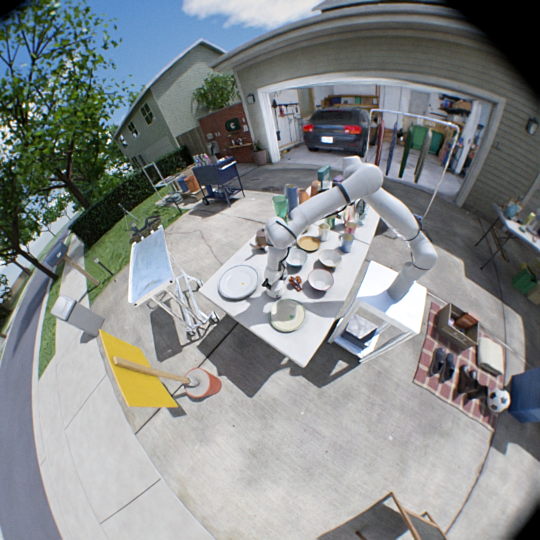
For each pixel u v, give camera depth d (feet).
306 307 2.555
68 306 5.848
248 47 4.085
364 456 2.430
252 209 9.010
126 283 8.870
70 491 2.930
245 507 2.473
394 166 8.795
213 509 2.553
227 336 5.350
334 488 2.229
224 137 13.936
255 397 4.134
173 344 5.755
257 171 12.841
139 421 4.467
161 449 3.817
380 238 5.515
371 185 0.980
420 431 2.124
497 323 1.972
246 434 3.640
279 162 13.226
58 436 4.615
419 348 3.178
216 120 12.321
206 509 2.573
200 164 8.258
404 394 2.808
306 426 3.348
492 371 1.552
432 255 1.166
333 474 2.450
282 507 2.287
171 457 3.630
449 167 6.441
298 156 13.424
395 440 2.319
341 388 3.564
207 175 8.520
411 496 1.290
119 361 1.850
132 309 7.455
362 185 1.007
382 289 2.193
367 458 2.372
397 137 11.098
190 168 15.056
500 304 2.073
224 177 8.326
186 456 3.589
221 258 7.380
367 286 2.312
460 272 3.438
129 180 16.174
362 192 1.049
